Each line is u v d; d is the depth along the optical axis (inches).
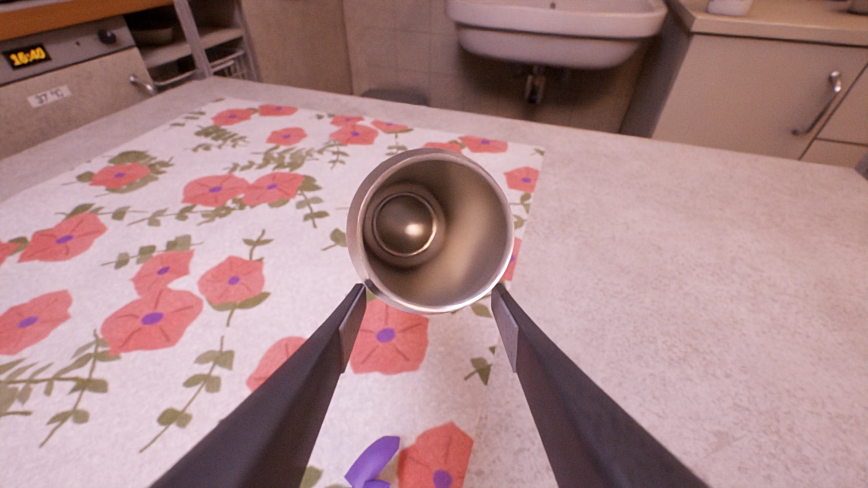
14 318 14.49
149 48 37.77
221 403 12.11
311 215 19.56
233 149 24.64
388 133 26.76
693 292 16.10
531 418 12.02
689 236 18.88
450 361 13.35
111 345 13.40
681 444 11.49
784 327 14.79
